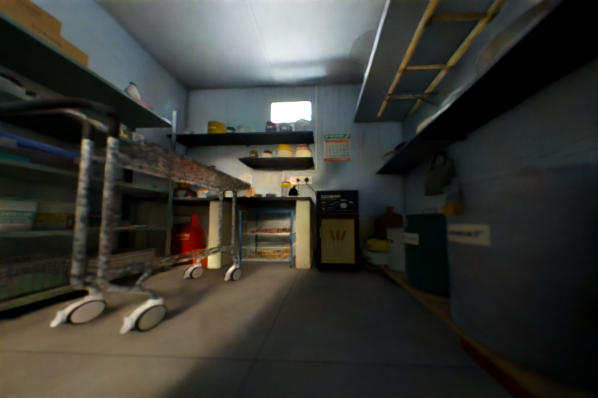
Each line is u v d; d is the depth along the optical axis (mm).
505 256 408
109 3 1278
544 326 360
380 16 1361
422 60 1221
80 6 1179
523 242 385
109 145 609
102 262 585
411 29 1024
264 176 1996
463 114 862
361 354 509
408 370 454
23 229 768
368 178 1940
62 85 1008
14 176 869
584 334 329
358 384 415
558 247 352
